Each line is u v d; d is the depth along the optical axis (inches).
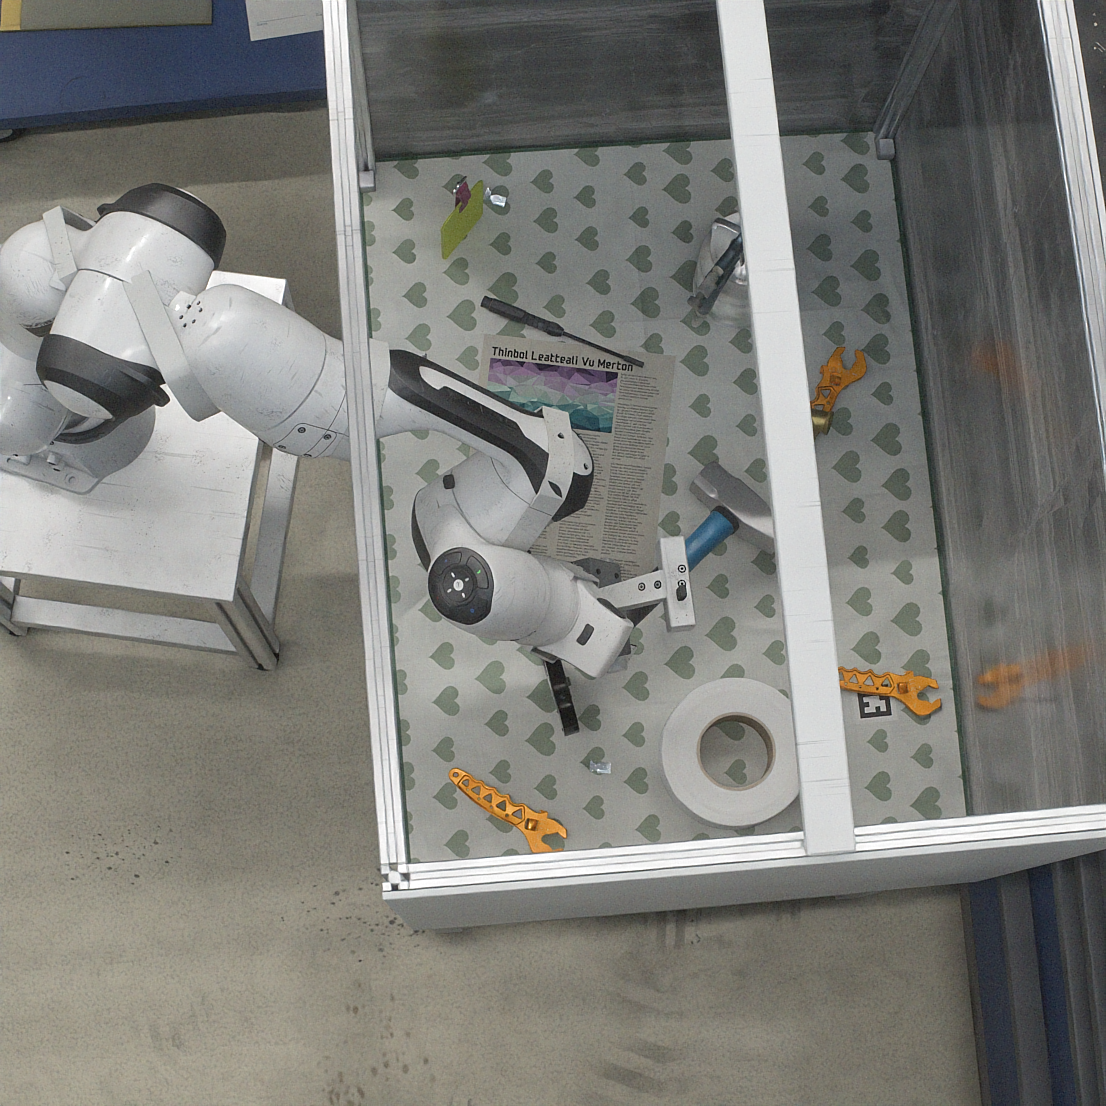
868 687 96.93
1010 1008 108.08
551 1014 122.20
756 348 68.87
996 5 80.43
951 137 89.48
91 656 124.18
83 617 118.98
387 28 86.31
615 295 99.42
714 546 94.92
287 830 123.15
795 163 100.74
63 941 121.70
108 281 77.12
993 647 89.97
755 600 97.56
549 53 90.10
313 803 123.44
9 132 127.34
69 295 77.82
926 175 94.64
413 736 96.06
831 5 87.50
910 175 97.76
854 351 99.48
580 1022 122.20
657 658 97.00
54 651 124.14
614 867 66.81
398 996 122.01
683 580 87.32
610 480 98.11
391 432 80.66
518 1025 122.04
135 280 77.04
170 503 103.08
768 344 68.82
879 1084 122.31
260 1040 121.33
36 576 102.57
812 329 99.55
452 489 85.11
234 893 122.50
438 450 98.02
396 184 99.82
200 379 77.38
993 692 90.56
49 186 128.28
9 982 121.23
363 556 67.94
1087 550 75.37
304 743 123.93
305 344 78.18
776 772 94.31
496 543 85.33
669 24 88.21
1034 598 82.92
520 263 99.48
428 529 85.11
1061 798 81.17
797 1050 122.43
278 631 124.83
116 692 123.93
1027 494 82.71
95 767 123.24
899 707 97.10
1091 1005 93.30
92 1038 120.95
